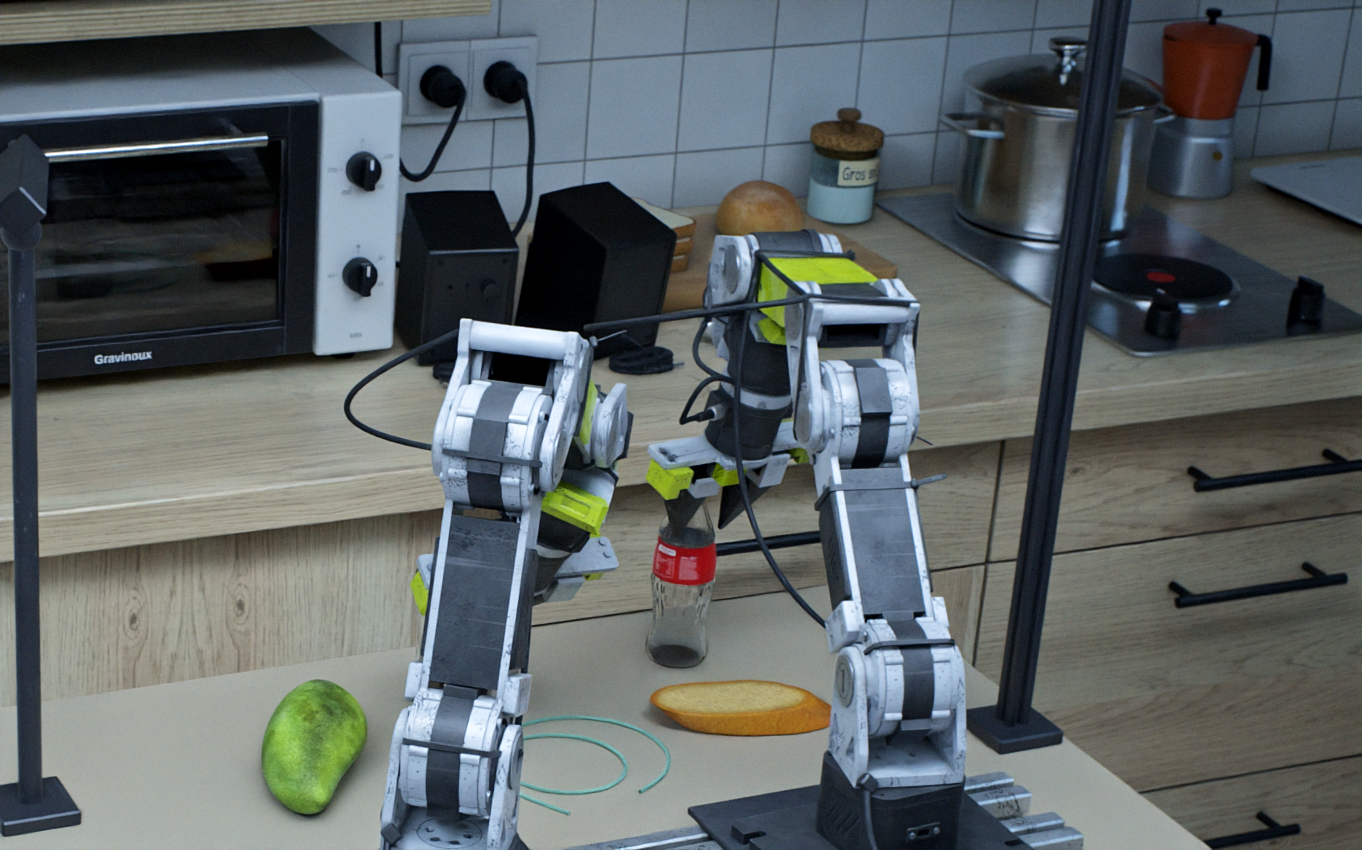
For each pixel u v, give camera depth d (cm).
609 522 277.4
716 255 236.5
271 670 249.8
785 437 245.0
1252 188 347.5
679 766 237.2
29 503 215.1
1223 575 307.6
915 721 209.3
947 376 288.5
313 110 271.7
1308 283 304.4
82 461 261.9
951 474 289.6
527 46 317.0
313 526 266.1
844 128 327.2
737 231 315.2
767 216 313.8
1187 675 311.5
